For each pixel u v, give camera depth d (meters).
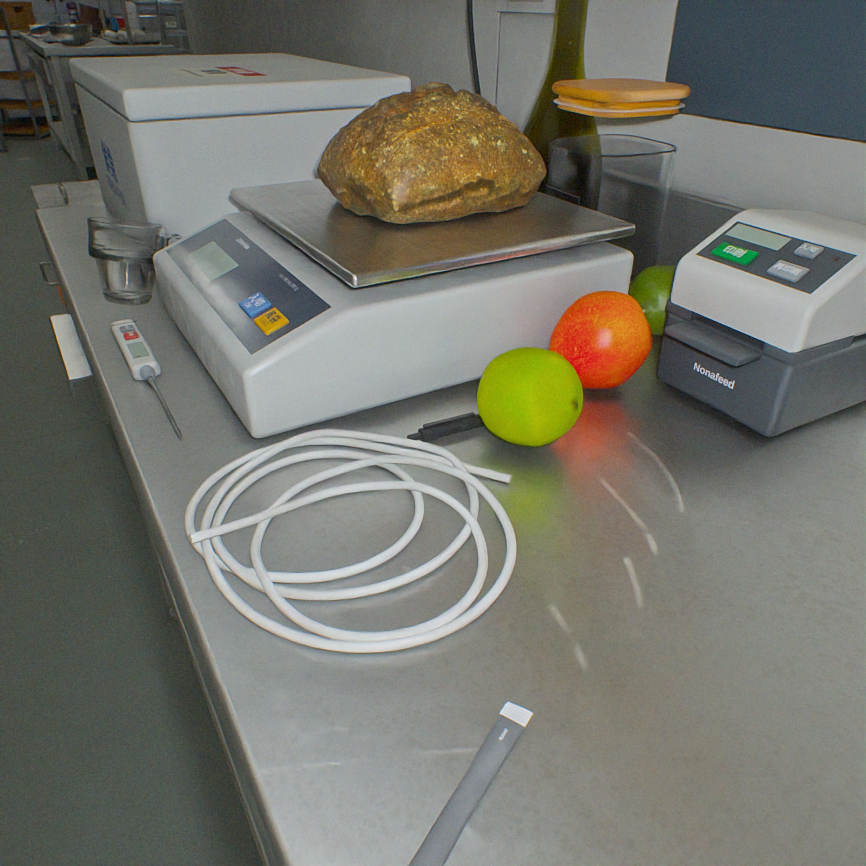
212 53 2.018
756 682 0.316
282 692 0.309
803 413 0.486
